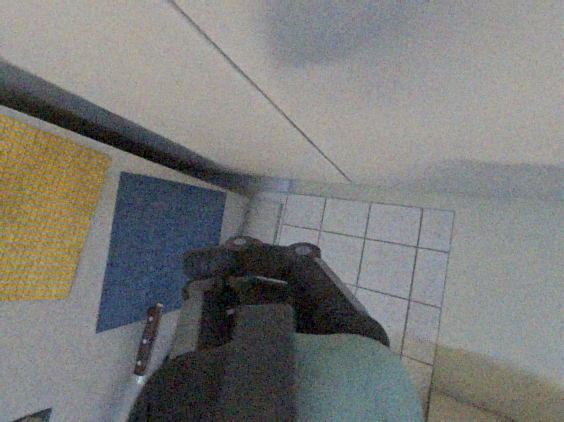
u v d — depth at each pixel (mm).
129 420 81
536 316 492
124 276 506
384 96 264
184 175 594
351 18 184
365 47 207
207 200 658
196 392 73
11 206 360
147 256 540
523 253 516
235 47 236
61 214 408
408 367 561
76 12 233
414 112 282
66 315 434
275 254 139
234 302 152
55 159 394
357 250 648
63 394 444
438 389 537
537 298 496
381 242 627
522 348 493
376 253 628
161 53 267
